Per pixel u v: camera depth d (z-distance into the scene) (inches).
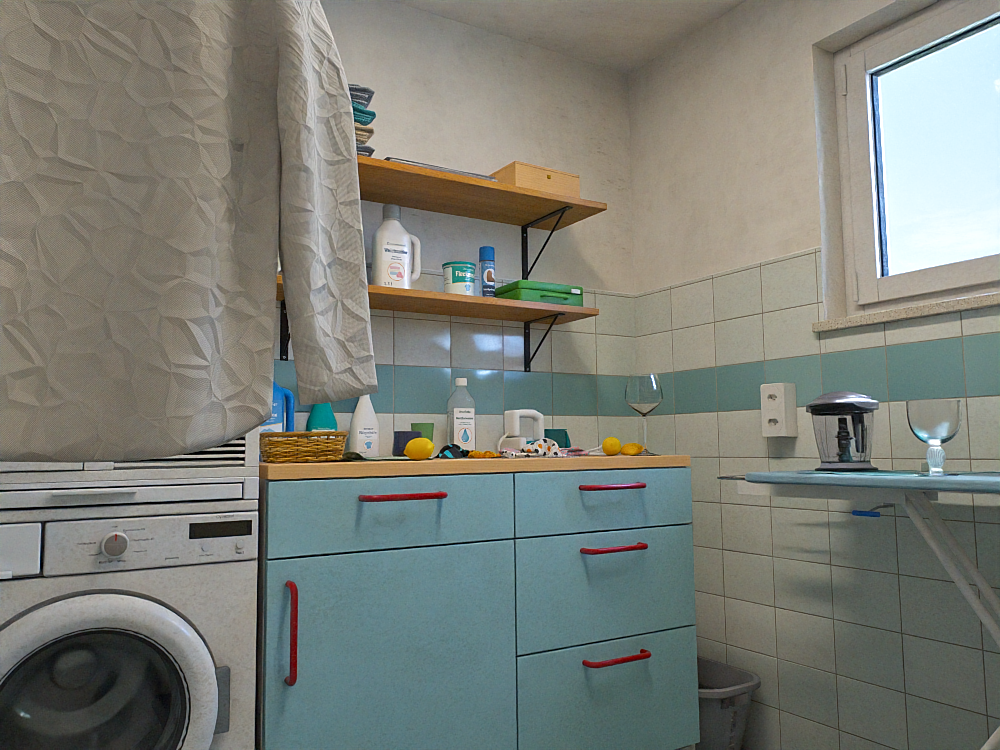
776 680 92.08
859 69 89.42
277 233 36.77
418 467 69.74
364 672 65.53
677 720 83.05
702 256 105.07
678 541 85.24
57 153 32.32
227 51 35.90
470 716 70.34
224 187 35.13
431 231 99.53
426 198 94.35
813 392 89.19
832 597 86.20
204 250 33.96
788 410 90.27
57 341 31.84
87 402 32.26
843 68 90.81
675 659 83.61
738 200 100.04
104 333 32.65
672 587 84.24
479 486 72.80
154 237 33.22
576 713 76.37
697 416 104.48
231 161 35.79
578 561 78.01
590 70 115.83
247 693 60.77
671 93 111.39
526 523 75.17
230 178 35.70
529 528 75.30
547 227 107.52
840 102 92.28
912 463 78.94
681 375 107.32
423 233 98.90
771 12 96.61
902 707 78.90
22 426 30.72
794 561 90.54
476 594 71.69
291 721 62.07
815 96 90.99
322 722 63.35
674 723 82.80
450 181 88.40
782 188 94.21
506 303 93.03
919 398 78.56
